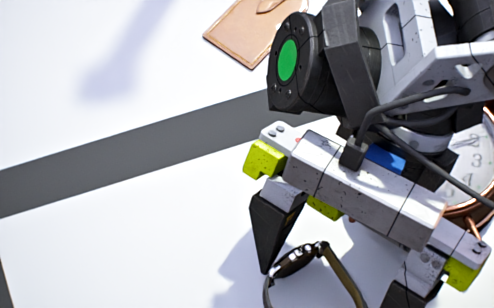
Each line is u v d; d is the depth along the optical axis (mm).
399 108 573
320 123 793
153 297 731
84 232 755
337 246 746
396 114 578
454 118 615
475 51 530
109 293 732
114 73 817
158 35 833
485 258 642
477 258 639
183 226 756
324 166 584
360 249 745
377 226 589
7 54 828
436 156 631
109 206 764
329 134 789
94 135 792
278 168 682
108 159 782
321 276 736
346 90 569
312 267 739
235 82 811
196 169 777
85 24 839
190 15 841
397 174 591
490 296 726
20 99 808
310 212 759
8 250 749
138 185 771
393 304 661
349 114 574
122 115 799
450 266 651
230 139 788
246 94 806
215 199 765
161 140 788
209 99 805
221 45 824
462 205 704
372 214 585
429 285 648
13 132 794
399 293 653
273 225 687
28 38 834
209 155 782
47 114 801
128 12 844
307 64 571
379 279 734
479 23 542
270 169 677
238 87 809
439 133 621
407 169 630
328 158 589
